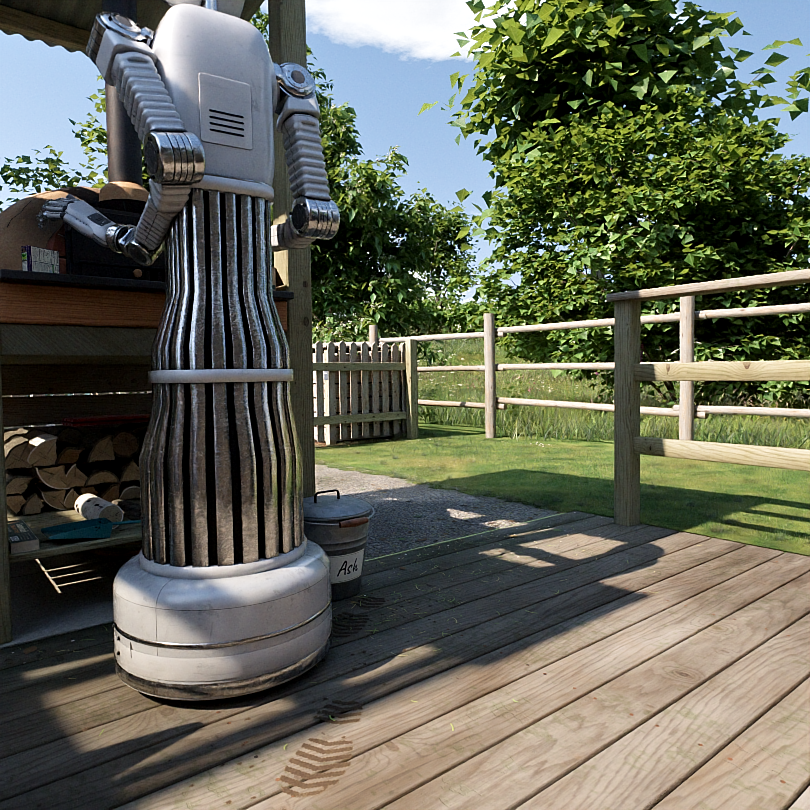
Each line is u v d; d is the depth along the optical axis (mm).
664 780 970
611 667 1343
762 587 1821
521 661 1377
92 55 1244
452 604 1723
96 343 1621
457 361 18869
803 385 6222
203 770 1017
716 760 1018
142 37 1255
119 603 1248
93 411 2602
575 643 1464
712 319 6571
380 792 952
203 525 1226
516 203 8025
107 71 1219
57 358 1744
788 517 2662
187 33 1249
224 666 1184
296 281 1968
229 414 1275
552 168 7225
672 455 2422
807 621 1572
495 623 1583
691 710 1169
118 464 2238
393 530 2550
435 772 998
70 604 1759
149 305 1692
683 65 19458
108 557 2215
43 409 2487
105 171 21778
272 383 1315
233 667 1188
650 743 1067
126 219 1828
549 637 1500
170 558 1241
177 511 1230
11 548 1538
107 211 1803
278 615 1230
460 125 20717
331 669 1353
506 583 1888
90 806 930
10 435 2192
